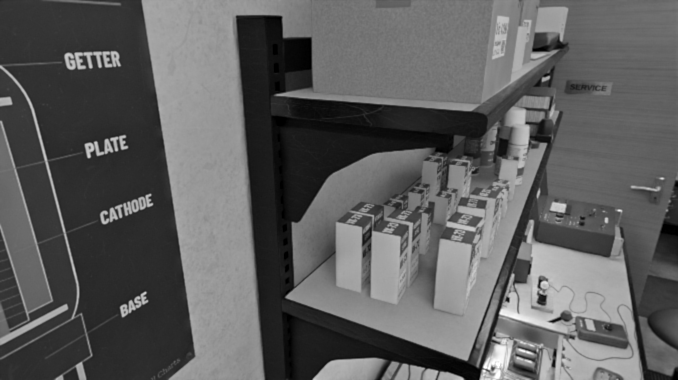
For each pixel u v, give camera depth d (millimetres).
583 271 1972
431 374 1384
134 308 536
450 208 1001
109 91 460
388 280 695
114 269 502
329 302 710
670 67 2188
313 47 601
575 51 2395
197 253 618
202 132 587
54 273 442
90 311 485
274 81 612
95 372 504
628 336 1560
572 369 1407
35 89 399
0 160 384
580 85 2425
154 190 532
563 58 2437
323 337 733
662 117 2263
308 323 740
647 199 2406
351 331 669
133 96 486
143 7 481
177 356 616
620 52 2284
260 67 599
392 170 1276
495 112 508
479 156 1313
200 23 554
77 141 440
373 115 536
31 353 437
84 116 442
